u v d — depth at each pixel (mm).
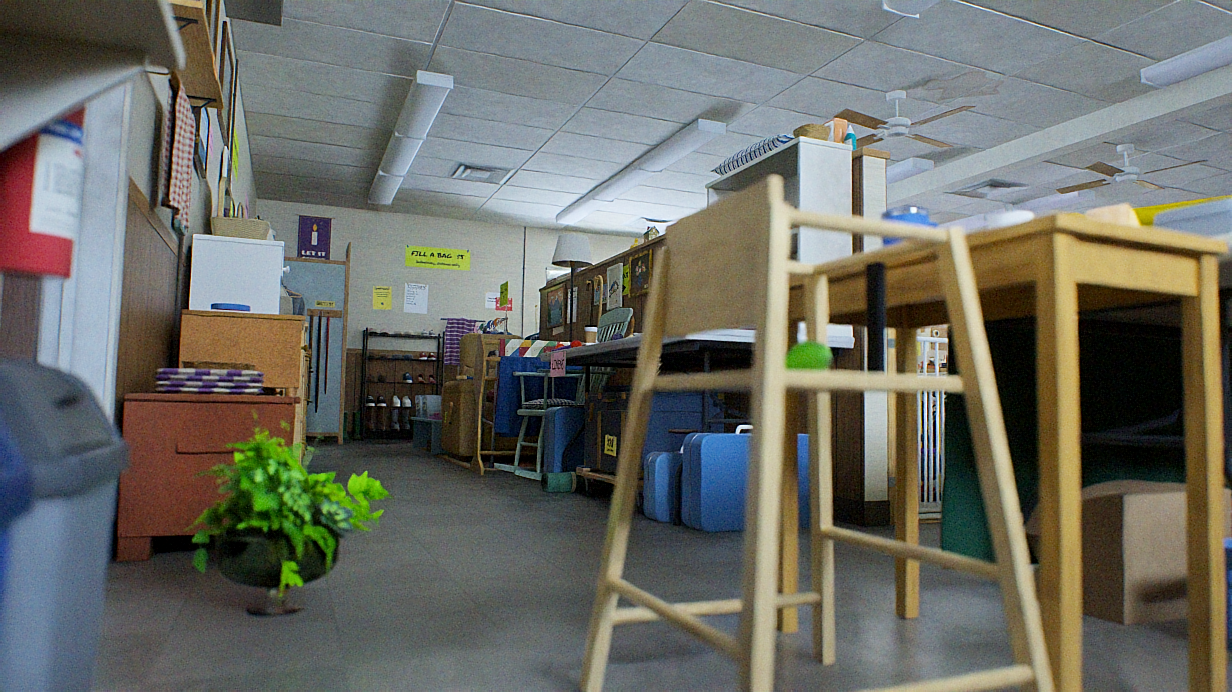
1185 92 5364
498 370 5302
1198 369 1181
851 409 3179
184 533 2200
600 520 3147
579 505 3607
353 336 9440
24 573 699
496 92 5887
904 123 5661
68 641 781
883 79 5520
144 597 1774
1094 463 2120
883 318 1204
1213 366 1179
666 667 1381
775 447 898
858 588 2014
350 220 9502
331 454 6681
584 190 8559
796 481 1632
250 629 1552
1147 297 1270
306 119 6506
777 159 3350
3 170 1111
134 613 1639
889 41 4942
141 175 2396
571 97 5966
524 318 10274
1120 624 1683
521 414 4837
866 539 1279
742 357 3818
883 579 2125
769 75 5501
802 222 981
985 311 1575
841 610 1791
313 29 4904
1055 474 1045
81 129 1181
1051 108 5962
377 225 9621
